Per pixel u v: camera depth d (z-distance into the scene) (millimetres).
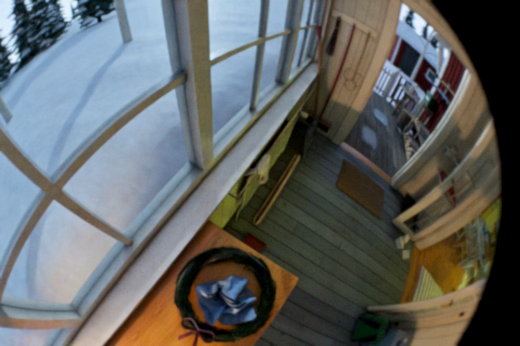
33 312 237
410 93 1785
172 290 576
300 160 1803
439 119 1048
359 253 1329
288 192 1637
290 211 1553
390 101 2575
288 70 868
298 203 1585
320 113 1793
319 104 1716
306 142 1617
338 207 1553
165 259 578
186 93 416
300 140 1932
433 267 1030
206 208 660
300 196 1616
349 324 1027
